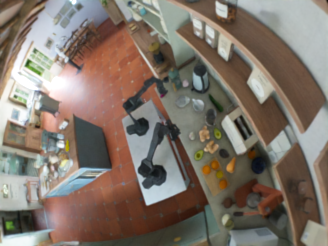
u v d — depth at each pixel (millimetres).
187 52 1091
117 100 2714
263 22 258
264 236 437
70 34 4199
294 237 194
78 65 4338
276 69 226
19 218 3365
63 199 2885
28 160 5471
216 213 769
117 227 2000
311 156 225
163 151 1260
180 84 1125
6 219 2733
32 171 4712
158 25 1101
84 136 1953
